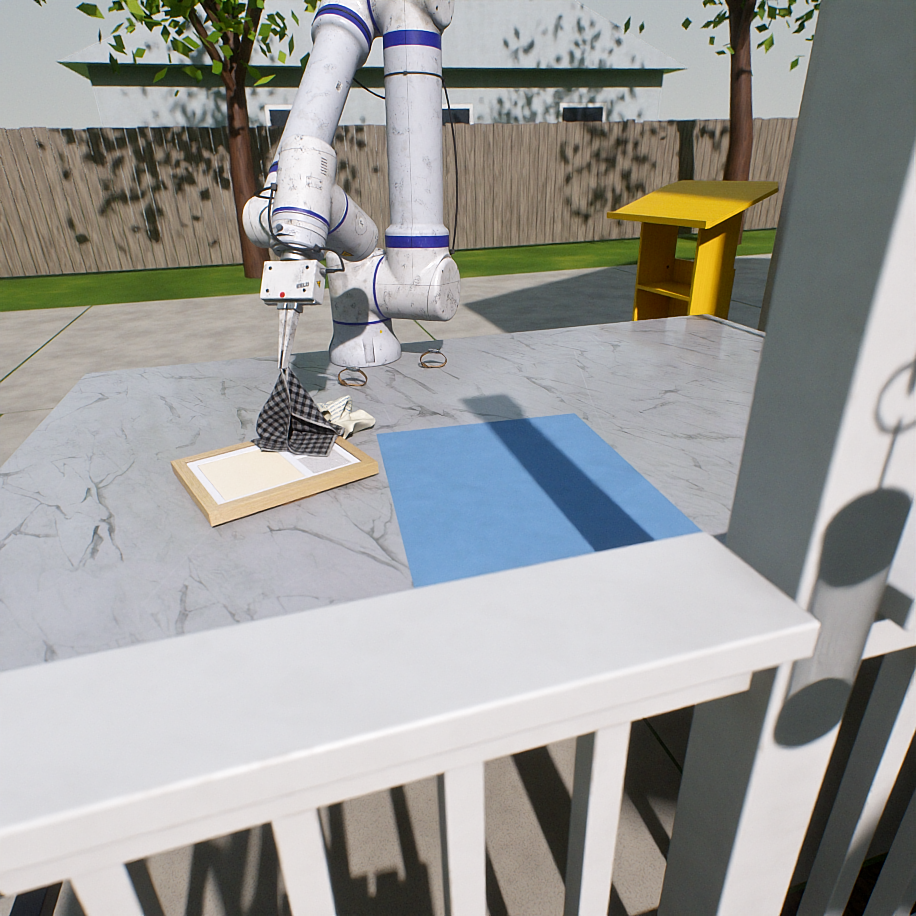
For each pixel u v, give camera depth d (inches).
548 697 16.56
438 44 53.83
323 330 207.80
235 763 14.72
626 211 108.48
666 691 17.85
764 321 107.77
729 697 23.51
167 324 221.98
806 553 18.82
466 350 69.64
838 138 15.86
